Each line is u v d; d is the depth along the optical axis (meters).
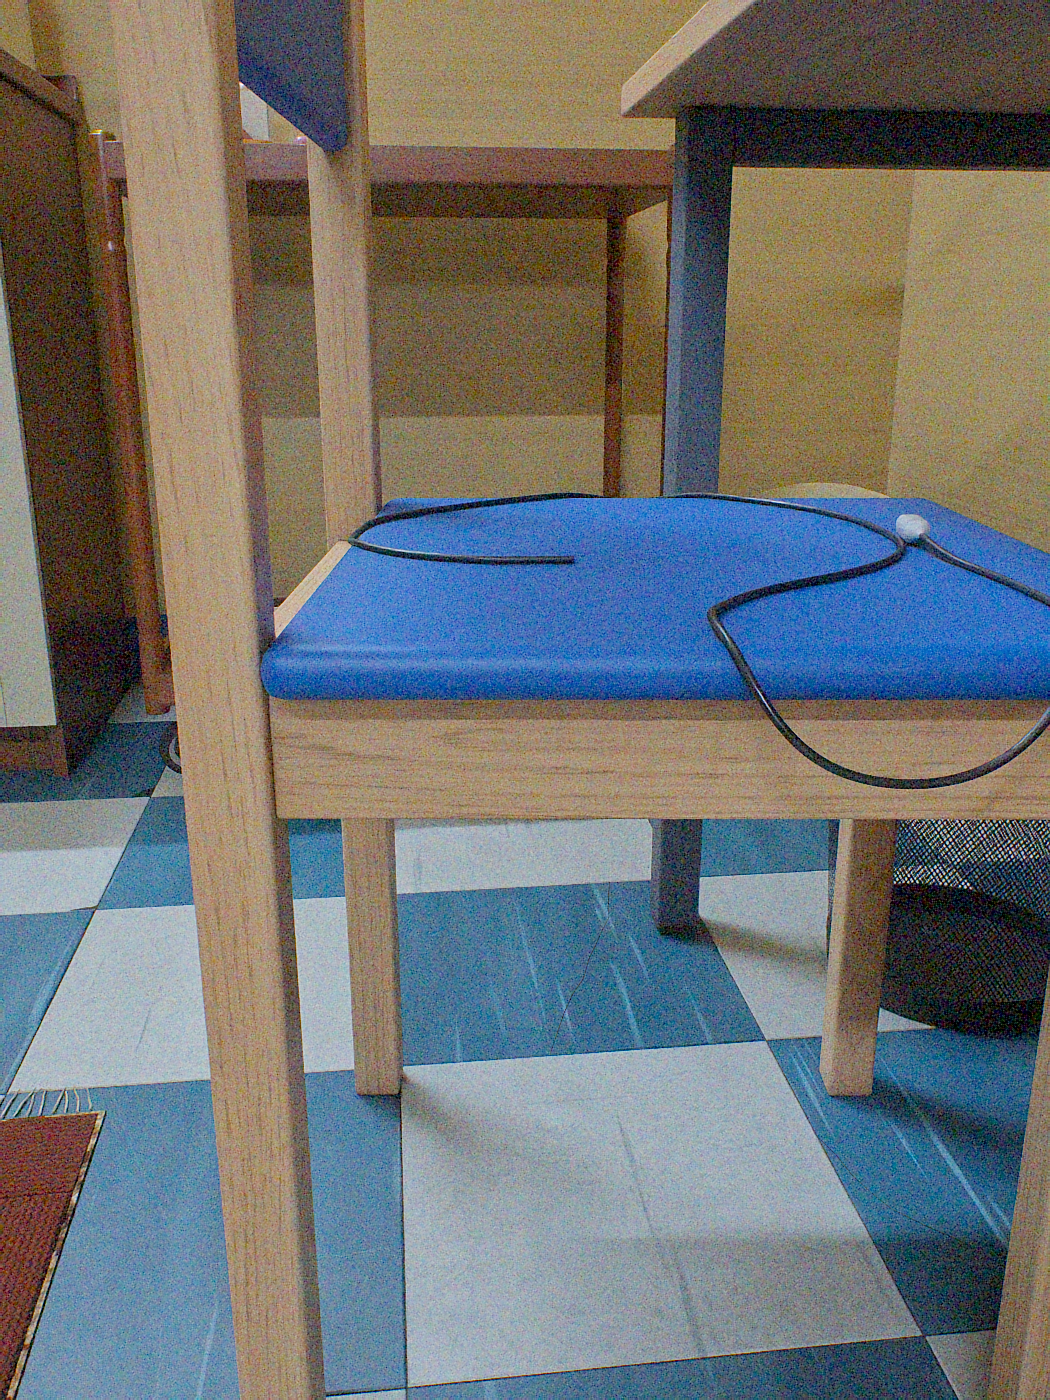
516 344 1.869
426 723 0.460
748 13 0.650
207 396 0.416
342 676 0.435
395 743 0.462
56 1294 0.722
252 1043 0.493
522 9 1.731
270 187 1.351
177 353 0.412
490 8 1.726
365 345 0.743
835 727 0.459
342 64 0.684
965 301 1.716
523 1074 0.933
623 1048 0.966
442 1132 0.866
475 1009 1.021
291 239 1.785
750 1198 0.801
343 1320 0.703
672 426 1.011
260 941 0.479
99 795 1.483
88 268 1.744
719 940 1.134
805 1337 0.691
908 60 0.767
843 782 0.466
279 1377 0.545
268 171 1.316
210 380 0.414
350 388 0.751
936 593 0.522
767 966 1.089
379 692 0.439
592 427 1.920
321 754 0.464
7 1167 0.824
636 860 1.303
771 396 1.940
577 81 1.768
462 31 1.730
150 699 1.475
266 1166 0.511
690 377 0.990
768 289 1.889
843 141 0.954
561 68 1.760
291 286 1.805
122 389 1.366
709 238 0.959
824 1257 0.750
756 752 0.463
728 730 0.460
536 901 1.211
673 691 0.438
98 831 1.378
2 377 1.375
